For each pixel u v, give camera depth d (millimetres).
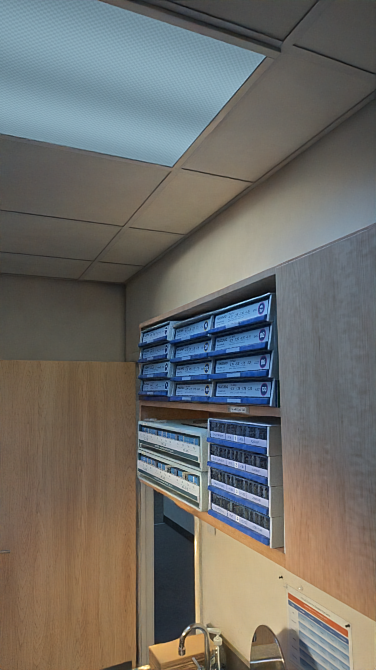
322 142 1353
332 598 1247
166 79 1084
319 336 843
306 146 1406
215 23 927
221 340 1240
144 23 916
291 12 907
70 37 950
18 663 2430
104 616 2666
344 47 1004
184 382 1510
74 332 3040
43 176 1592
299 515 877
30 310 2942
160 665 1660
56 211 1906
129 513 2804
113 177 1607
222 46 981
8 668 2405
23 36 945
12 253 2464
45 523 2572
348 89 1146
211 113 1222
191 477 1353
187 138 1343
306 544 855
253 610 1599
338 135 1292
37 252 2468
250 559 1628
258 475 1036
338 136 1292
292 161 1485
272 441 1005
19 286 2931
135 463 2857
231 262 1833
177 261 2353
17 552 2488
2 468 2500
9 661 2411
